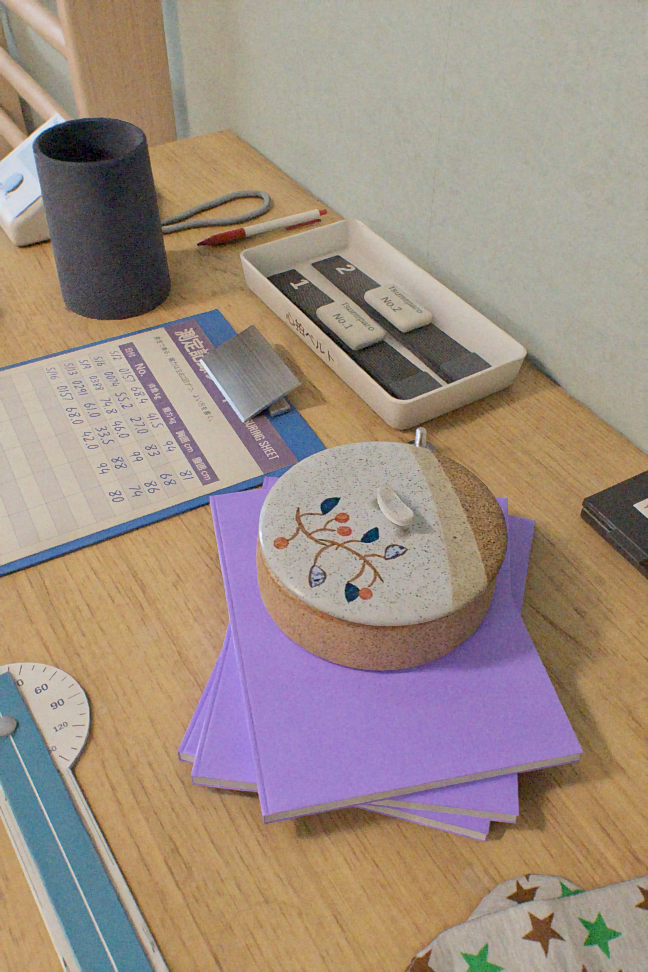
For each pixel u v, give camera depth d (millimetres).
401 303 785
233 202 964
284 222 912
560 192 665
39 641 554
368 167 873
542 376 748
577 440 691
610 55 584
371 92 824
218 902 444
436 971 418
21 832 463
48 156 761
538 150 669
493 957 422
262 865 457
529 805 480
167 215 942
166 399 718
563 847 464
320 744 474
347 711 489
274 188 987
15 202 883
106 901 438
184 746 494
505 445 686
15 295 831
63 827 464
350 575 491
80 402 715
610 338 676
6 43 1788
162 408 710
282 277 840
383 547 505
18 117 1880
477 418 709
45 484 648
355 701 493
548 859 460
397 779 461
